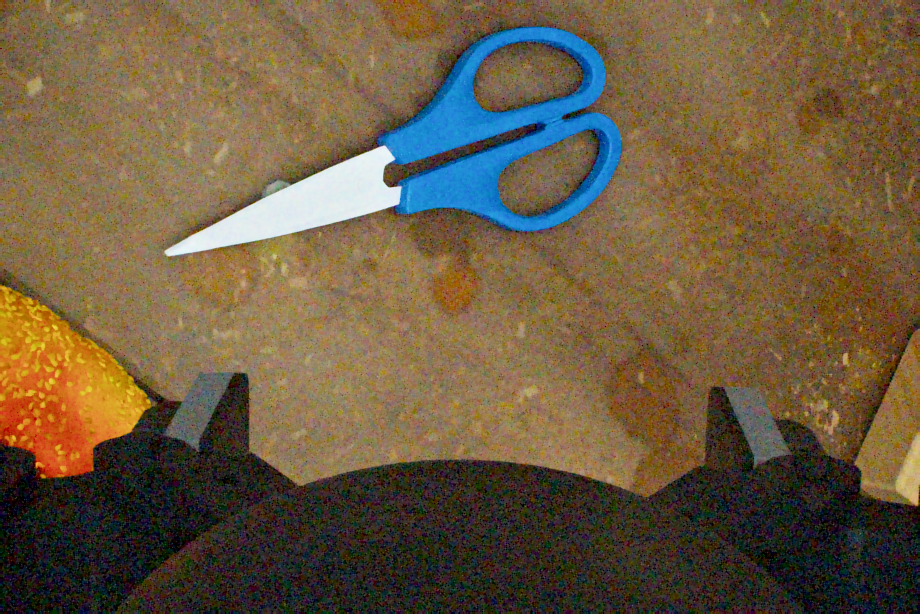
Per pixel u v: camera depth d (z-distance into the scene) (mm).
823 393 578
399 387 501
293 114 480
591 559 130
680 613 125
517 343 520
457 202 499
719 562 141
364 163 486
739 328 560
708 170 550
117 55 455
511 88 514
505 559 127
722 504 201
